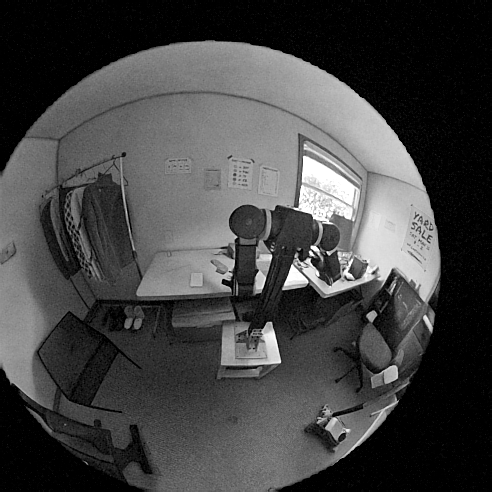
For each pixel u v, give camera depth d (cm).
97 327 117.0
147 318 140.1
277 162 85.8
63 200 46.3
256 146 77.7
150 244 117.8
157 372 89.4
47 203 40.1
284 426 43.3
